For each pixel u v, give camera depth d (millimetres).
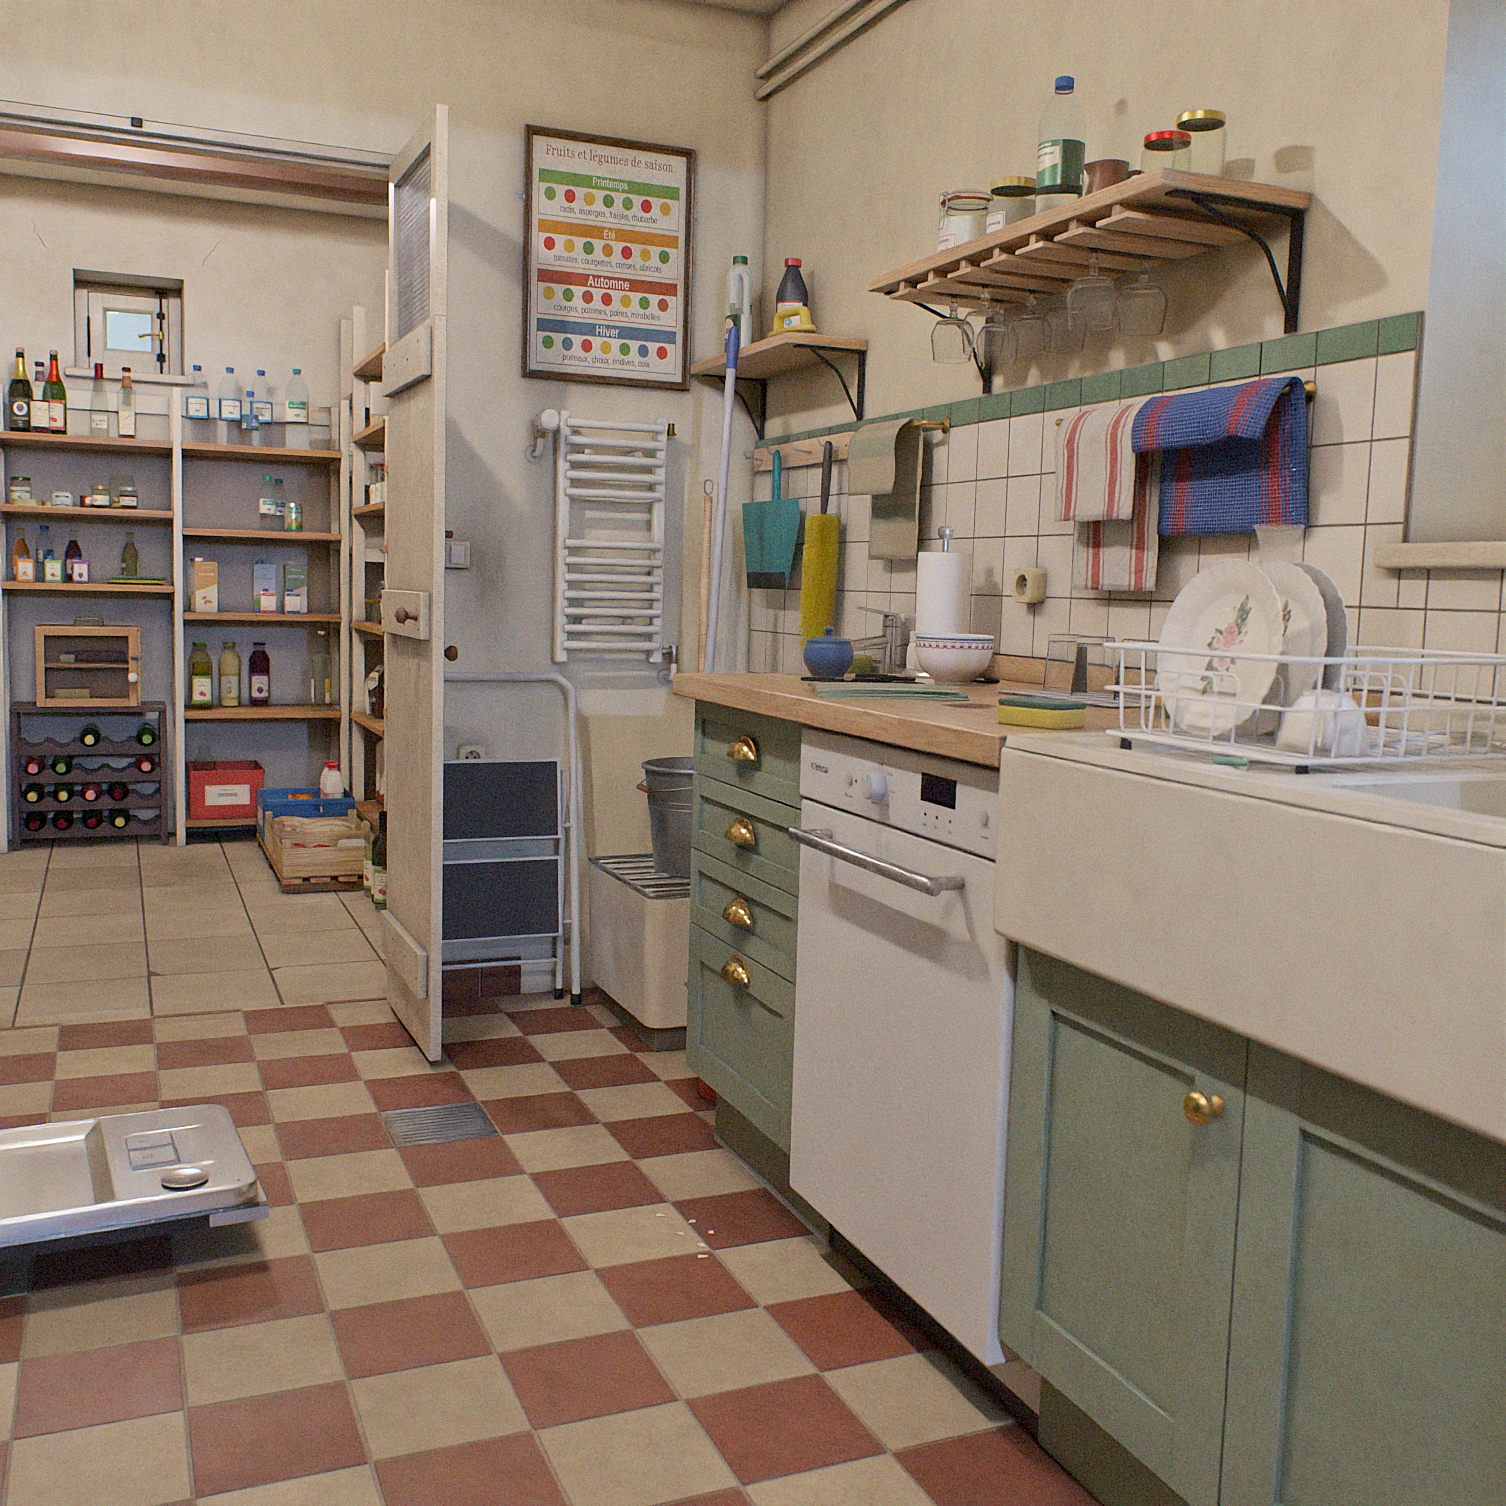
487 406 3653
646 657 3884
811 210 3620
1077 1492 1778
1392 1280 1273
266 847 5483
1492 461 2006
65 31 3215
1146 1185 1578
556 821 3705
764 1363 2052
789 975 2393
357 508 5701
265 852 5681
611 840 3899
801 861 2316
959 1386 2007
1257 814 1348
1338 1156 1328
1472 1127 1140
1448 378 1959
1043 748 1660
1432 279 1931
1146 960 1497
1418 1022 1184
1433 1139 1222
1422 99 1934
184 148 3373
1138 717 2046
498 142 3597
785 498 3761
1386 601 1989
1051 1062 1734
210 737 6084
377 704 5651
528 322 3659
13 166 5480
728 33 3794
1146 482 2394
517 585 3729
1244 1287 1430
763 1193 2626
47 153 4877
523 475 3706
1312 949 1288
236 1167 2339
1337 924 1261
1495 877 1116
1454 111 1916
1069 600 2649
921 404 3141
